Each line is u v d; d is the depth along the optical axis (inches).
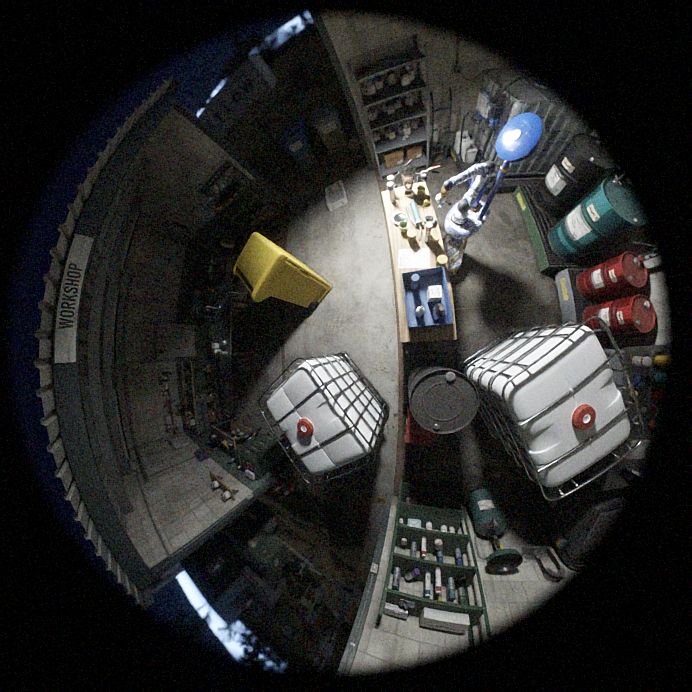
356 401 66.68
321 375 62.08
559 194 31.75
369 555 86.81
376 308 94.18
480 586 19.04
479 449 65.60
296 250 123.00
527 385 30.09
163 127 36.47
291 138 85.74
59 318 18.34
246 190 98.88
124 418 90.30
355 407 59.75
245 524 122.03
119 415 68.55
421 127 56.76
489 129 36.82
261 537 110.05
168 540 36.23
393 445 86.98
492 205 62.14
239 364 152.96
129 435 90.92
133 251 98.41
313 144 100.59
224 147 61.48
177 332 144.52
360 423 56.28
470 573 25.33
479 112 35.25
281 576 117.83
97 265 41.98
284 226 131.15
